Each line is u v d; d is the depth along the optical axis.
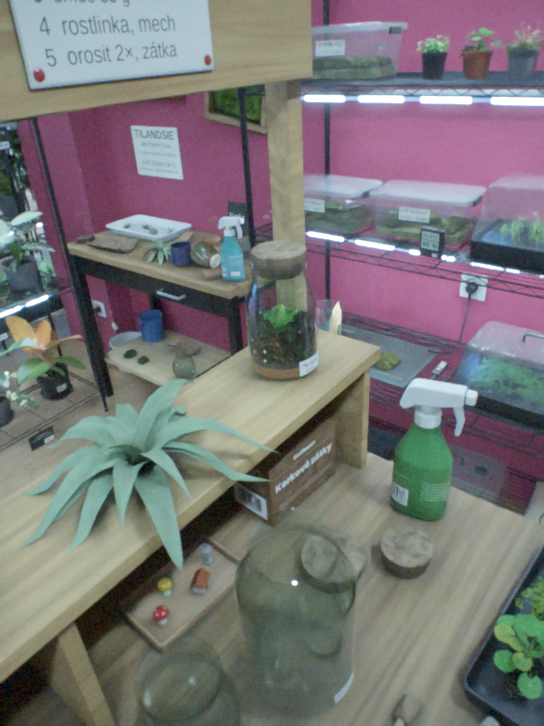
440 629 0.644
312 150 1.916
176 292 2.056
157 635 0.653
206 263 1.995
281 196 0.750
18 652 0.418
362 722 0.560
